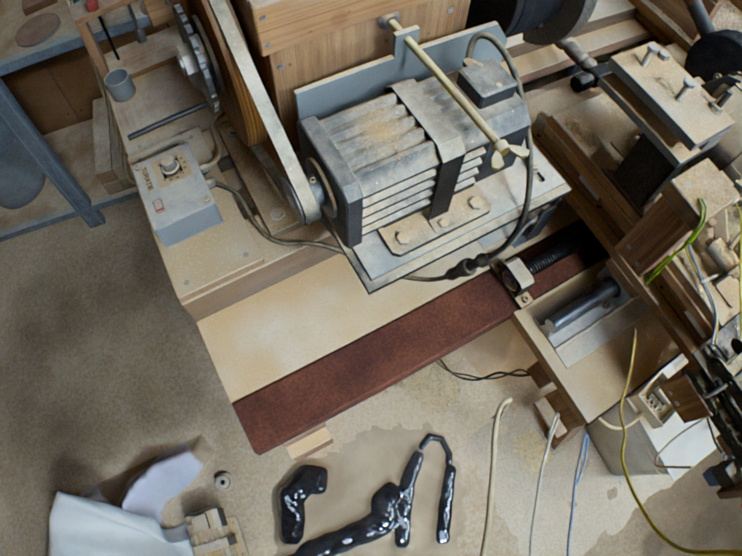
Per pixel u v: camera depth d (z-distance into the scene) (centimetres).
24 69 146.0
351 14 43.2
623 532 130.0
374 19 46.2
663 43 99.6
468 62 45.5
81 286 159.5
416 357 71.5
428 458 139.4
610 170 63.8
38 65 147.3
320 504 132.8
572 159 69.0
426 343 72.5
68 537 107.2
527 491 135.7
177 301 158.5
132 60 85.7
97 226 169.9
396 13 46.6
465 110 41.8
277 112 51.6
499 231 80.8
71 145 171.3
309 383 69.4
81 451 135.7
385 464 138.2
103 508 112.3
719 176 50.5
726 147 53.0
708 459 139.1
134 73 84.4
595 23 98.2
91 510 110.3
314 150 42.4
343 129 43.0
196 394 145.5
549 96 85.6
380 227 47.9
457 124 44.4
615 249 68.9
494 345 146.9
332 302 74.8
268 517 130.9
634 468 122.7
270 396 68.4
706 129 48.0
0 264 161.9
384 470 137.3
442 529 129.5
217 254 67.9
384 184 42.0
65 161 168.0
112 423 140.2
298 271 76.4
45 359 147.6
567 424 123.1
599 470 138.3
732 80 53.0
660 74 51.3
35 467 132.2
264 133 52.4
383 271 50.2
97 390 144.3
